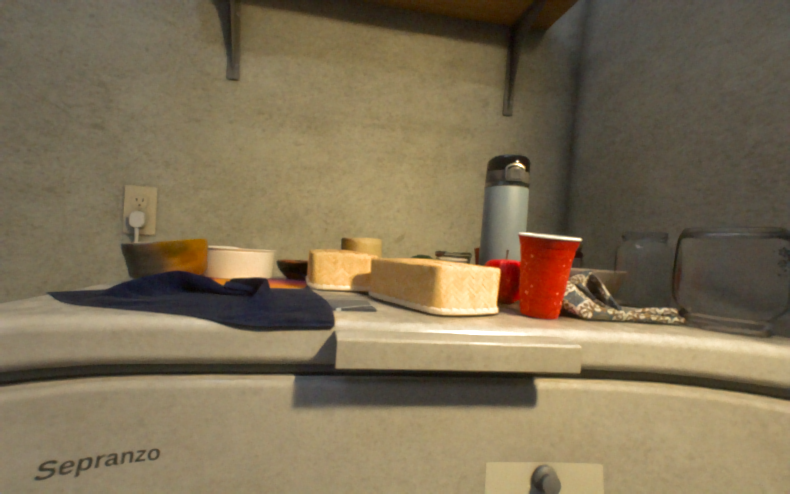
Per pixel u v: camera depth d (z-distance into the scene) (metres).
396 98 1.061
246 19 0.994
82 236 0.947
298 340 0.416
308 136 1.026
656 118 0.892
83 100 0.942
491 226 0.735
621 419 0.486
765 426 0.509
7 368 0.378
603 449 0.483
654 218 0.872
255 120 1.003
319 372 0.442
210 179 0.989
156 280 0.512
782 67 0.733
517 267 0.629
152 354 0.393
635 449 0.489
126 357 0.390
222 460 0.410
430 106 1.077
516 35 1.093
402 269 0.562
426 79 1.073
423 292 0.519
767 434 0.509
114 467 0.395
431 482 0.448
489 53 1.101
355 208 1.051
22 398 0.383
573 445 0.476
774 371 0.506
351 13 1.036
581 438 0.478
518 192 0.722
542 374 0.481
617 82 1.006
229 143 0.994
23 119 0.928
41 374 0.394
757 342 0.518
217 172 0.991
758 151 0.729
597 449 0.481
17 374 0.392
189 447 0.405
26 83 0.929
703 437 0.501
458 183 1.096
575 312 0.560
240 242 1.004
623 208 0.952
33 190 0.932
